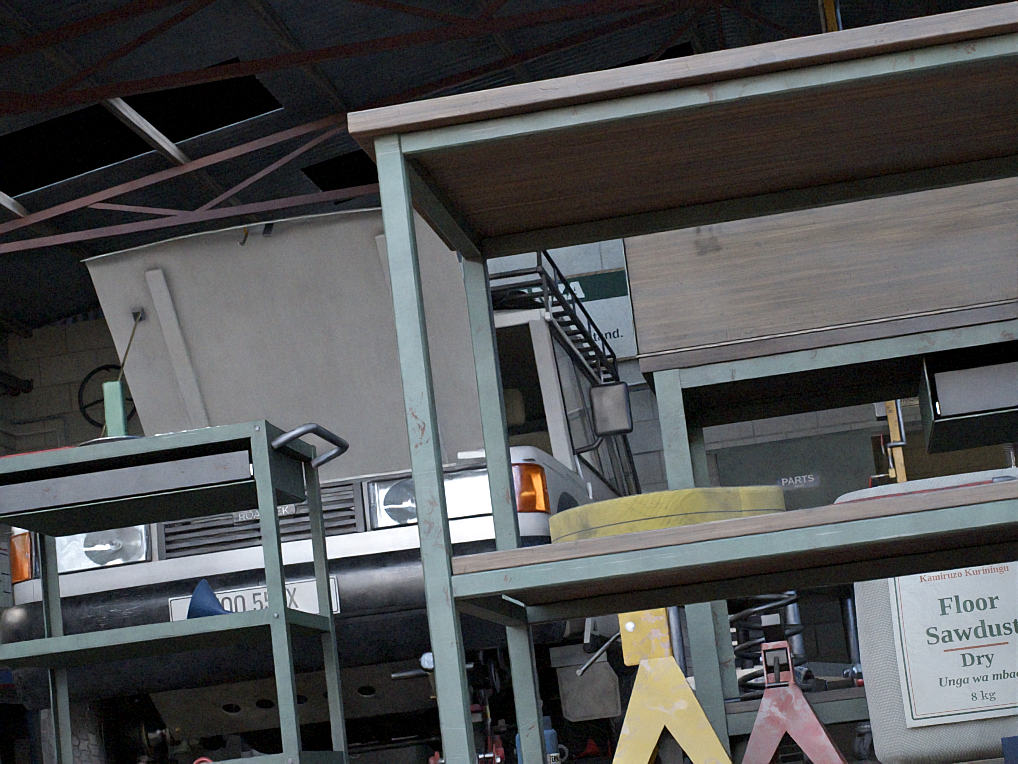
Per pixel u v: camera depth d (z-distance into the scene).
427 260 7.369
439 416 7.700
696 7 12.294
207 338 7.600
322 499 6.722
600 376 9.976
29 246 12.222
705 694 4.235
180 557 6.839
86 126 11.458
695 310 4.358
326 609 5.034
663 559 2.309
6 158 11.582
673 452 4.320
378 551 6.653
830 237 4.337
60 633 5.127
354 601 6.523
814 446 13.594
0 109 9.929
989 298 4.268
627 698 9.348
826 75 2.364
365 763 13.751
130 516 4.964
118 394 4.952
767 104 2.494
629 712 3.787
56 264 13.498
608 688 7.753
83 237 12.179
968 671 3.803
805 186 2.877
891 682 3.859
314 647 6.566
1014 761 2.530
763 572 2.789
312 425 4.716
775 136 2.627
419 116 2.404
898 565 2.781
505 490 2.875
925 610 3.838
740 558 2.297
